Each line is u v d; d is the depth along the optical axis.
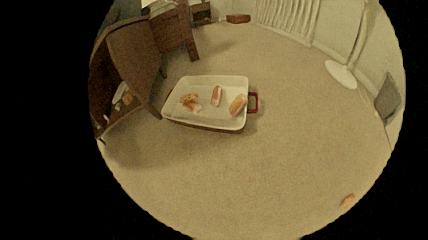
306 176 0.197
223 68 0.599
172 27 0.433
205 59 0.694
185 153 0.262
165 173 0.184
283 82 0.505
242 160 0.263
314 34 0.852
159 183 0.139
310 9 0.708
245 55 0.709
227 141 0.309
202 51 0.806
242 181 0.212
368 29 0.229
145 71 0.276
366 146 0.165
